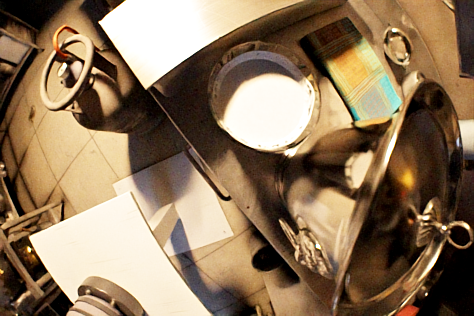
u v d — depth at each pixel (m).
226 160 0.253
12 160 0.965
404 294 0.071
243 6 0.151
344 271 0.051
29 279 0.377
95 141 1.022
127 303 0.287
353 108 0.239
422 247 0.063
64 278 0.312
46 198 1.036
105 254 0.307
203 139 0.249
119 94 0.471
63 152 1.012
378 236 0.063
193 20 0.151
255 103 0.125
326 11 0.233
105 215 0.298
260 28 0.194
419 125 0.060
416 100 0.060
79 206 1.060
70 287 0.316
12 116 0.915
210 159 0.252
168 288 0.321
